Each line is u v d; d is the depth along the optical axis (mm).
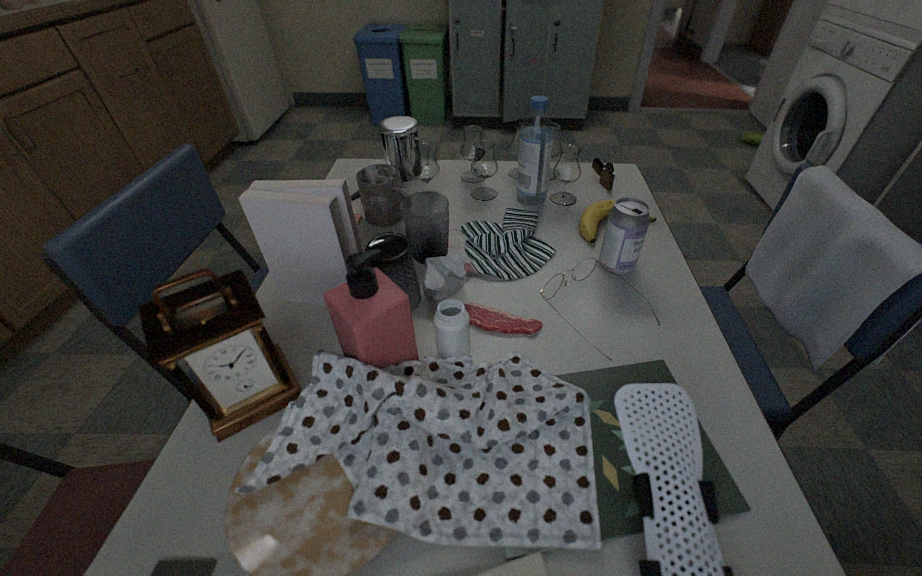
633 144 2883
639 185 975
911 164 1618
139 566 417
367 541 422
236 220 2170
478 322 646
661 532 405
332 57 3110
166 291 1781
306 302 683
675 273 750
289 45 3059
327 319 660
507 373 582
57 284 1577
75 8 1622
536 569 400
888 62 1623
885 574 1068
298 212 562
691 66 4259
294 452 474
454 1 2486
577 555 428
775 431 898
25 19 1458
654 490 424
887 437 1335
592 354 616
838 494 1205
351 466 480
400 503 437
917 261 634
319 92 3278
